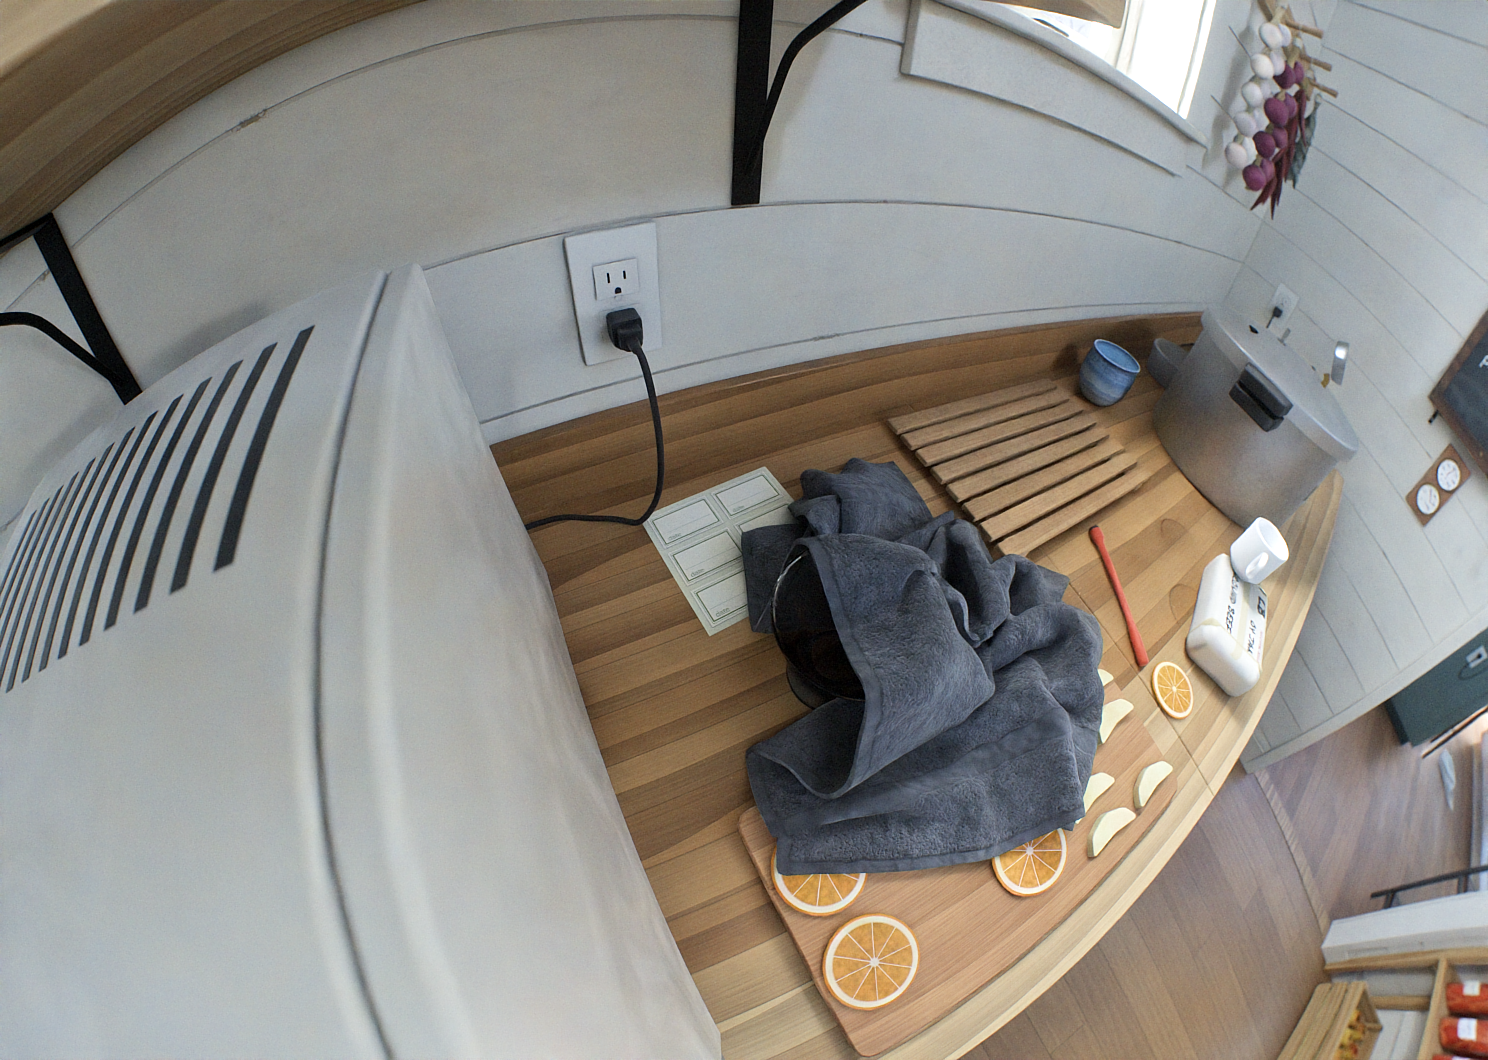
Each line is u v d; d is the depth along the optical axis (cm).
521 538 32.4
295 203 19.0
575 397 41.6
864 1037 21.2
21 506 12.3
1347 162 33.0
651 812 31.8
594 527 46.9
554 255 31.2
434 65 17.6
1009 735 32.4
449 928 5.7
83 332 12.0
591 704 36.4
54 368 11.2
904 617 31.1
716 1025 22.8
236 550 8.6
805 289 43.1
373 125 18.5
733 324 43.0
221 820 5.0
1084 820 29.6
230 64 7.9
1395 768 83.8
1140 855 28.3
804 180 34.3
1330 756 100.4
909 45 26.1
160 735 5.5
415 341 16.2
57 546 7.5
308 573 8.5
